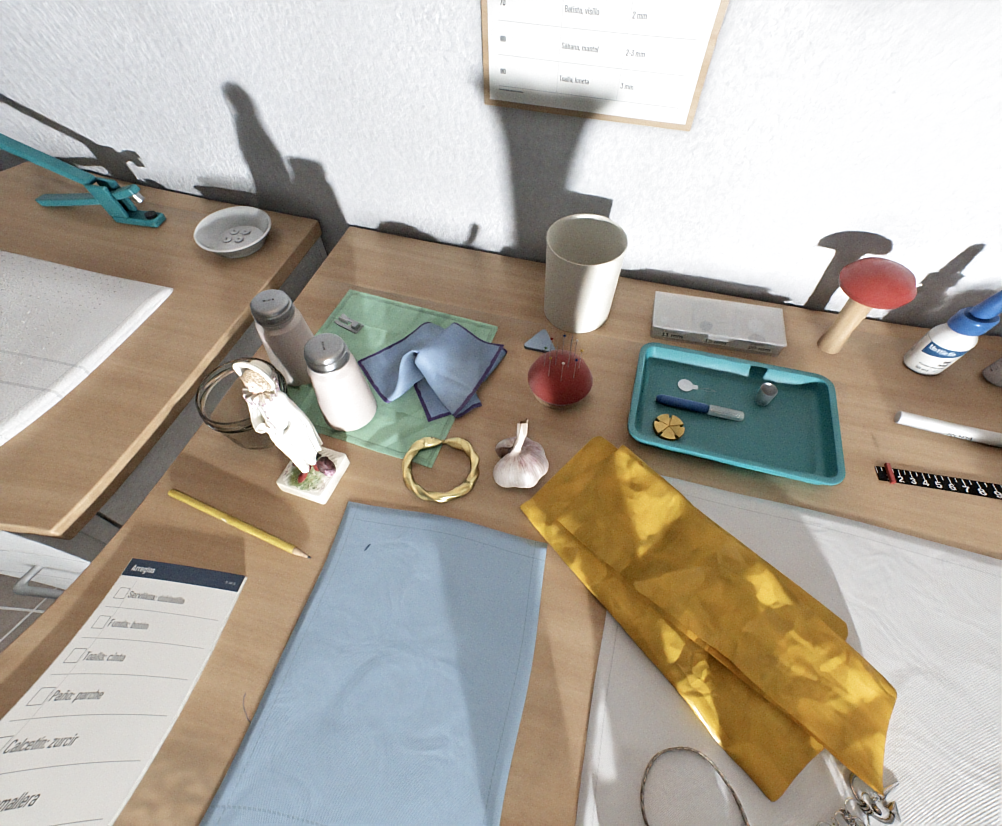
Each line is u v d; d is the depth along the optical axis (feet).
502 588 1.520
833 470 1.689
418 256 2.414
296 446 1.528
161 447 1.953
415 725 1.324
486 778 1.262
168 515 1.660
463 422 1.866
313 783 1.263
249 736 1.317
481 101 1.922
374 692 1.367
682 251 2.174
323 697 1.361
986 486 1.724
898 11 1.494
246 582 1.536
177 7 2.006
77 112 2.524
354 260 2.395
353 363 1.670
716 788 1.260
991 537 1.632
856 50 1.551
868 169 1.761
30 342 2.046
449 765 1.277
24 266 2.297
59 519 1.660
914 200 1.804
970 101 1.605
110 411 1.896
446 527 1.629
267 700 1.358
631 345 2.087
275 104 2.169
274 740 1.310
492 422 1.866
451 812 1.228
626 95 1.754
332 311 2.199
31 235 2.460
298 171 2.400
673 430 1.812
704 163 1.876
